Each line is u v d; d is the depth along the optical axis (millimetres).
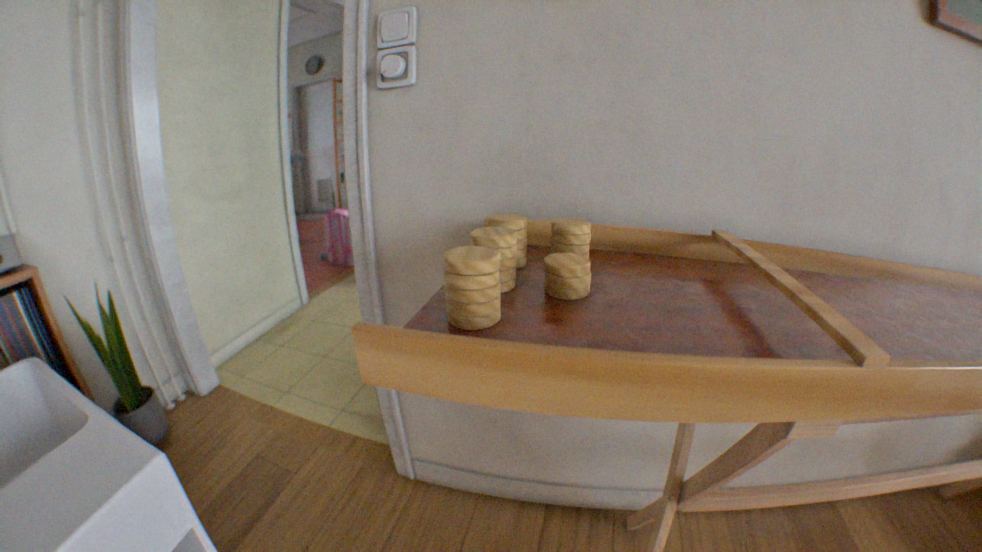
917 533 472
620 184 572
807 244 515
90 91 649
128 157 810
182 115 1061
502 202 629
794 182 486
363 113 603
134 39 673
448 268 322
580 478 832
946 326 272
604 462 796
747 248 426
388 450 1066
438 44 545
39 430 333
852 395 180
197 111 1132
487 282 322
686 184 544
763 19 397
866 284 432
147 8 672
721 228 553
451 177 632
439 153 620
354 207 682
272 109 1588
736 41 428
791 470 694
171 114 1007
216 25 1077
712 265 511
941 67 300
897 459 600
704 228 561
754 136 481
